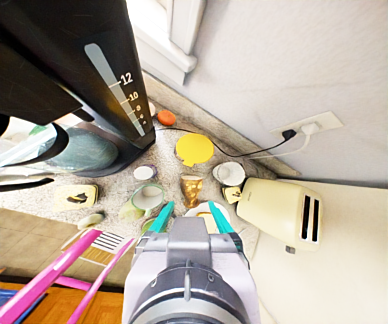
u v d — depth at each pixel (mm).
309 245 239
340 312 228
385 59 119
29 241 750
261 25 132
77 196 212
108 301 724
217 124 343
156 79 275
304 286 282
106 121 114
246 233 400
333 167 328
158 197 275
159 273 53
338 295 241
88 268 831
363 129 194
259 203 326
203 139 287
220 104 277
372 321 202
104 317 651
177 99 308
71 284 531
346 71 138
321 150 283
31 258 739
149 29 167
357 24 107
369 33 109
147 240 87
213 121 336
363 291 224
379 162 245
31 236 758
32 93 52
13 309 171
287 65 156
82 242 299
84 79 61
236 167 371
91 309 659
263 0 116
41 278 217
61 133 126
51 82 54
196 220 83
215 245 74
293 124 241
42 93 54
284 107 216
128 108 110
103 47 57
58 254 788
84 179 257
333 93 164
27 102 53
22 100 51
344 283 245
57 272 236
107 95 80
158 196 284
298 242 228
